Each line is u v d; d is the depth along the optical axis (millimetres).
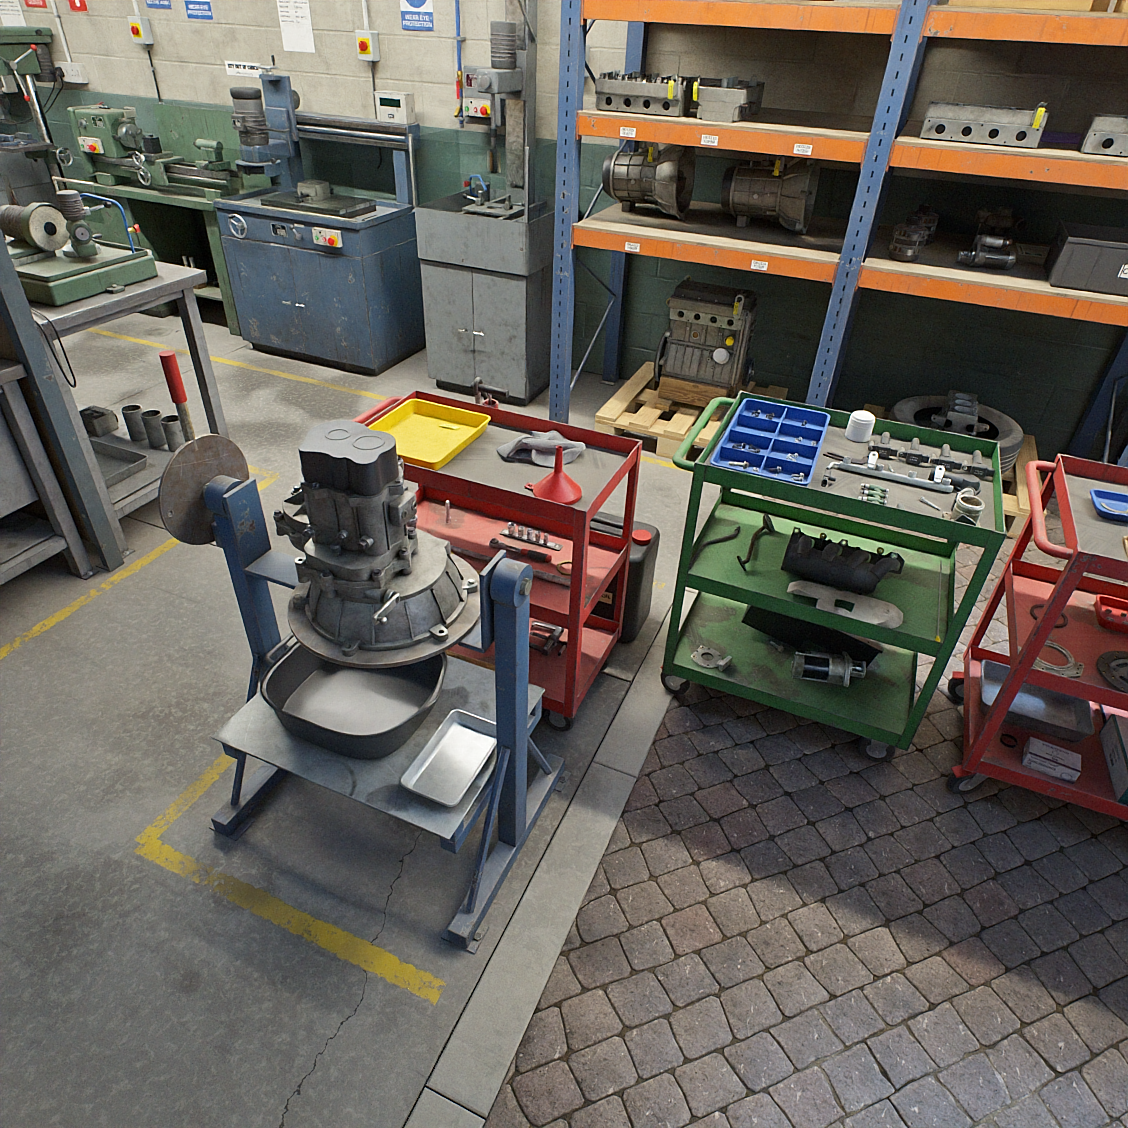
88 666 2424
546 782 2060
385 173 4399
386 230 4078
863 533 2343
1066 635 2000
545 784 2055
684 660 2358
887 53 3204
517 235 3574
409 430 2131
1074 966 1766
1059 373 3574
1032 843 2029
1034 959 1780
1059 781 2032
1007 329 3563
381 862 1912
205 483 1665
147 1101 1482
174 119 4702
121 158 4631
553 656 2350
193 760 2143
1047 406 3668
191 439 1600
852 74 3289
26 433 2457
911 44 2502
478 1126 1470
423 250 3812
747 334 3569
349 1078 1527
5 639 2509
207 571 2845
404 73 4053
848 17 2537
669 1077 1550
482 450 2060
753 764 2208
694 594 2845
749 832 2024
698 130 2892
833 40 3253
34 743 2170
